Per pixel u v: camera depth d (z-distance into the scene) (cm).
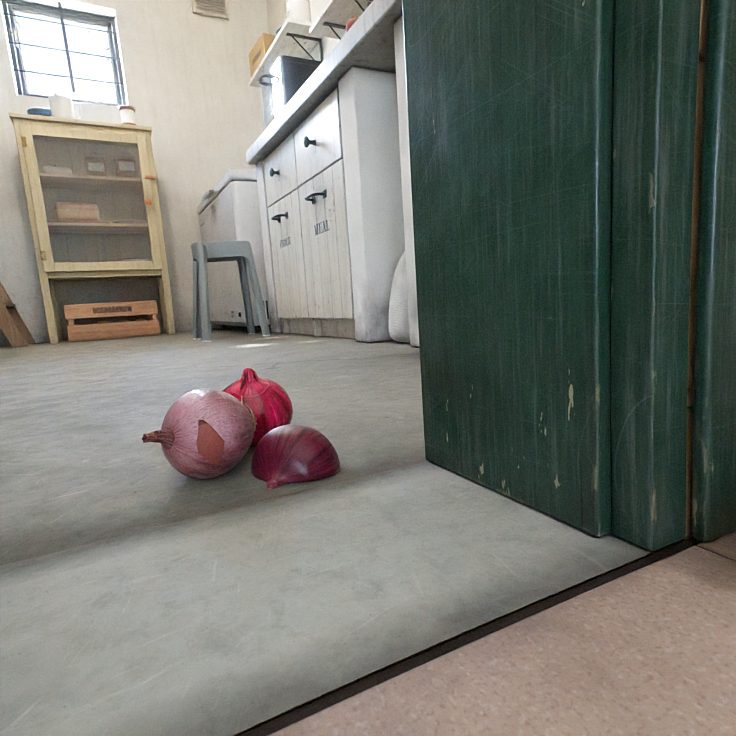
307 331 233.7
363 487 39.9
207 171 363.9
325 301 197.0
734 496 28.7
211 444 41.2
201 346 204.2
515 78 30.6
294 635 22.8
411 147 41.0
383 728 17.6
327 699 19.2
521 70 30.1
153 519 36.5
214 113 362.6
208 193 297.6
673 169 25.3
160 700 19.7
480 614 23.4
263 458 42.8
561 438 30.7
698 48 25.3
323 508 36.4
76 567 30.4
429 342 42.1
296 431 43.2
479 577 26.3
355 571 27.7
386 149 162.5
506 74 31.2
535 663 20.1
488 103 32.8
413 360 115.5
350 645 21.9
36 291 324.9
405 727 17.6
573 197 27.9
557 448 31.1
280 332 257.8
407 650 21.3
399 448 49.3
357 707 18.6
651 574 25.7
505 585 25.5
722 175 25.5
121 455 53.7
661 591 24.3
